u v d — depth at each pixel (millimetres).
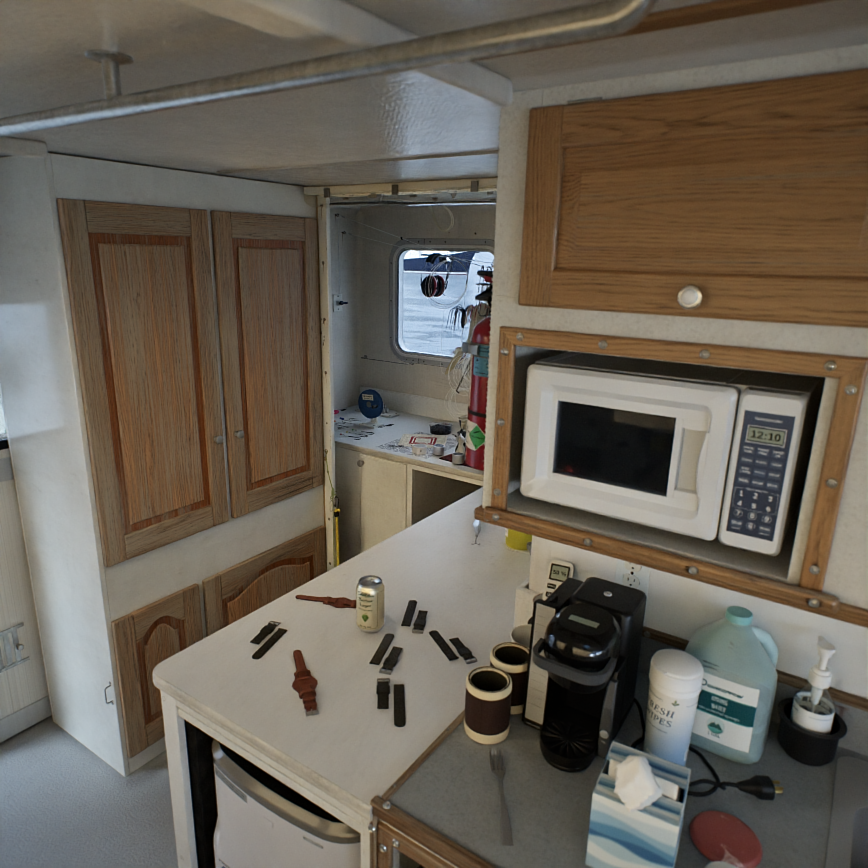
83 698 2329
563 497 1101
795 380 983
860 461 835
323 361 2695
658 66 843
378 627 1522
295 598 1673
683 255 887
